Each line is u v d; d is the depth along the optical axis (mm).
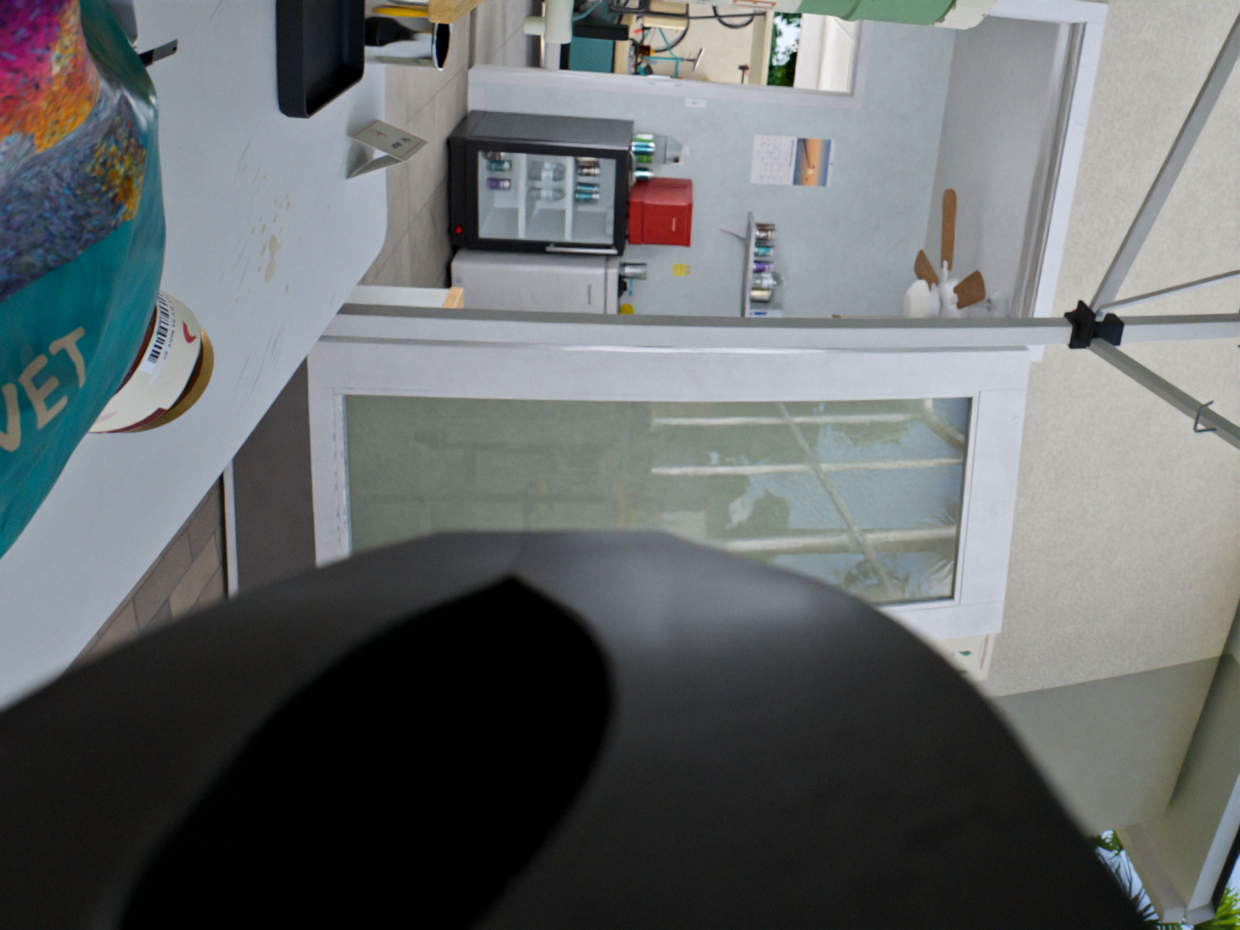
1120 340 1321
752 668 56
